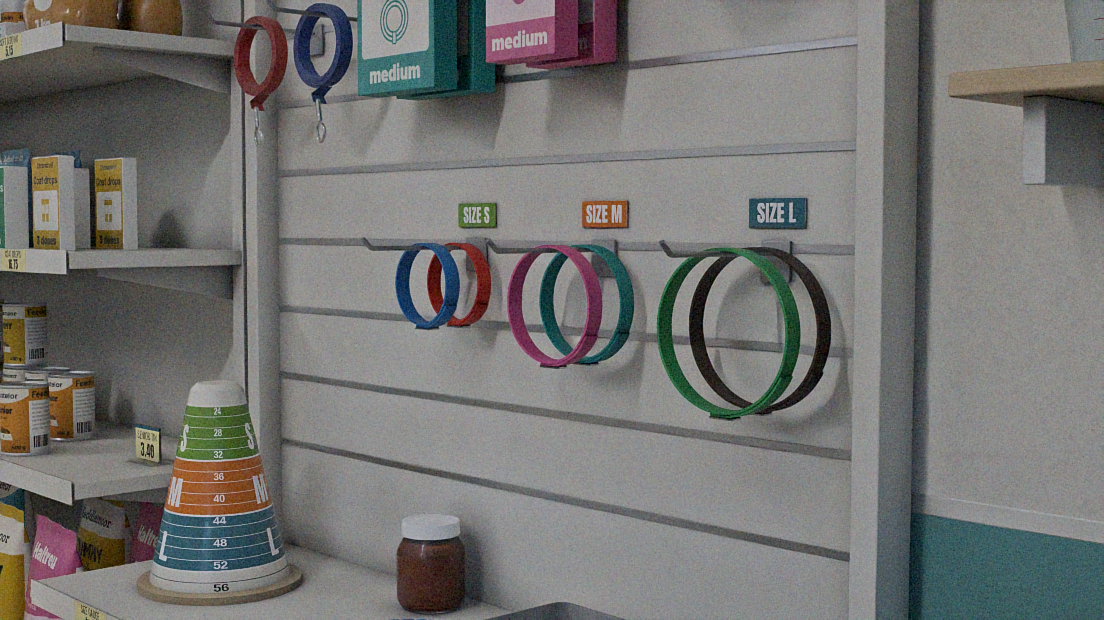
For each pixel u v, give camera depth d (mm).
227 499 1734
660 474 1494
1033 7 1197
